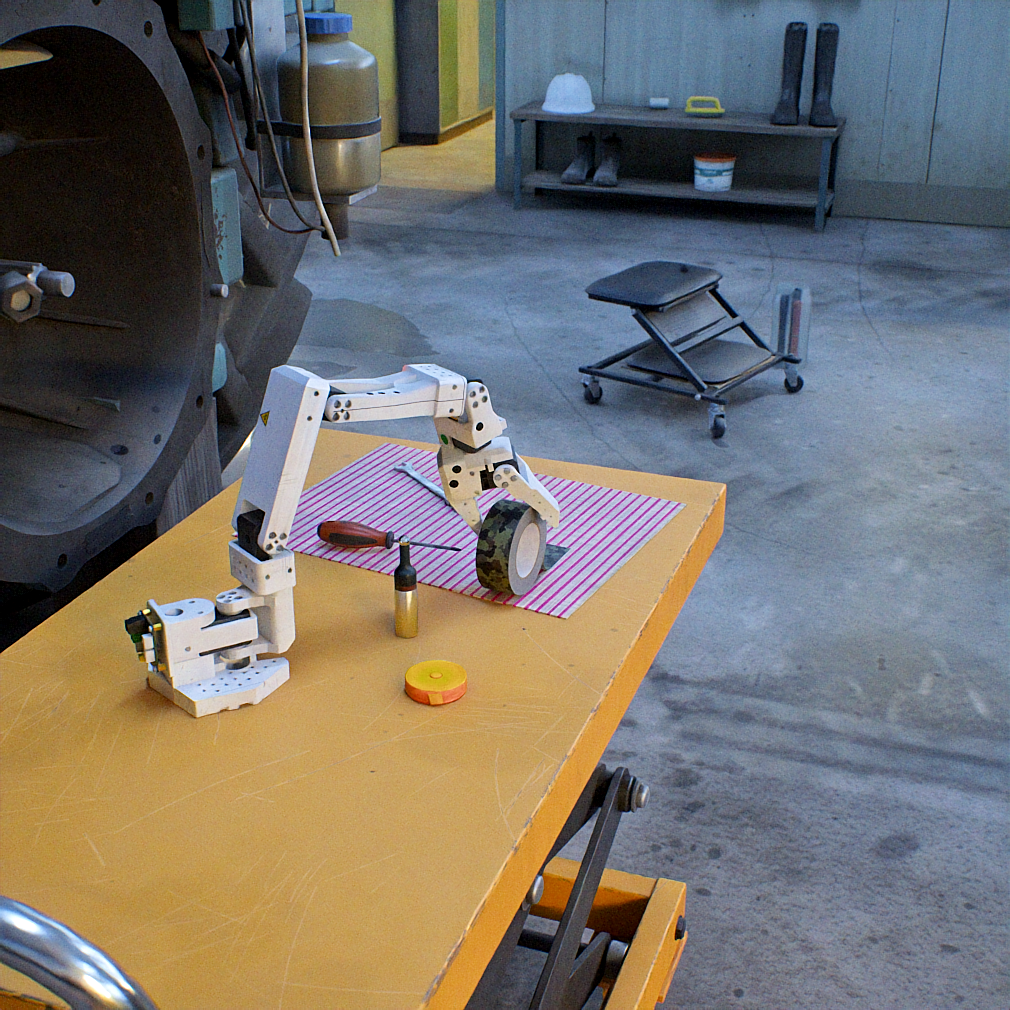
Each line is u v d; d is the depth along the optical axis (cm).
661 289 396.6
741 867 222.5
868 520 339.3
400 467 160.8
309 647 125.4
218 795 105.6
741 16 608.4
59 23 134.6
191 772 108.2
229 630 116.6
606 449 379.4
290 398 113.4
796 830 231.0
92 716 115.2
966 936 208.5
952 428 394.2
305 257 559.9
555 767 109.0
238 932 92.2
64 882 96.6
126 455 161.2
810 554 322.6
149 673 118.7
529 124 655.1
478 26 808.2
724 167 611.3
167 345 166.6
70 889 96.0
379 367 439.7
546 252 568.2
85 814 103.5
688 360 402.0
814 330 475.5
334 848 100.0
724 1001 196.5
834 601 302.3
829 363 444.6
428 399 120.3
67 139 158.3
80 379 166.8
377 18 727.0
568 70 640.0
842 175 620.8
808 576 312.7
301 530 146.8
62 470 155.6
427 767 108.9
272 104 172.8
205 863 98.5
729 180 616.1
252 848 100.0
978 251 571.8
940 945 206.7
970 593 305.7
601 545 143.8
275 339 273.0
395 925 92.8
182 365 166.1
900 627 292.1
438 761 109.7
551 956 142.8
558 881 181.5
